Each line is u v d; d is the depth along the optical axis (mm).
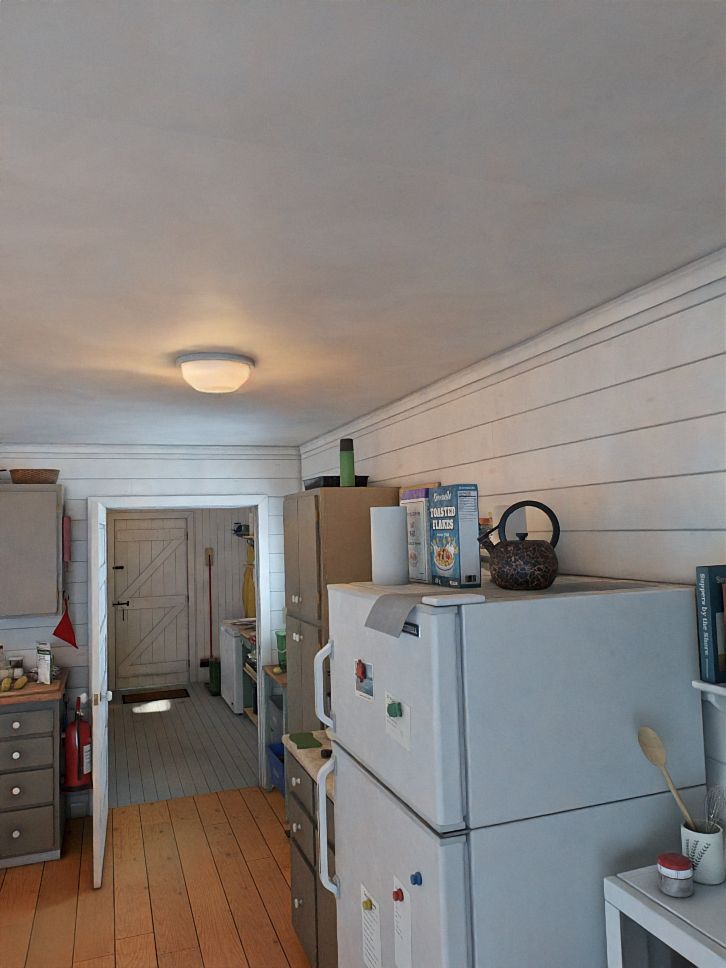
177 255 1620
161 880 3813
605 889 1420
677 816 1673
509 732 1537
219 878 3817
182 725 6875
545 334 2351
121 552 8628
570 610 1611
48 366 2636
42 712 4051
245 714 7078
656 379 1907
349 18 883
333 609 2144
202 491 5128
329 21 887
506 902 1508
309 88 1021
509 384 2601
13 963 3107
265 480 5290
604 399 2106
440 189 1339
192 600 8844
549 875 1547
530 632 1572
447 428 3076
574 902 1564
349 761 2009
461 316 2159
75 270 1692
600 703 1622
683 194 1390
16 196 1317
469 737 1505
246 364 2611
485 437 2768
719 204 1439
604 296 2007
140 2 846
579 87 1037
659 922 1281
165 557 8787
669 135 1174
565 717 1588
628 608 1666
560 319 2222
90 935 3308
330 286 1857
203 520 8973
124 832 4442
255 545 5272
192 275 1748
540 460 2418
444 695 1491
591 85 1033
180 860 4041
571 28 913
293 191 1330
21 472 4499
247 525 8387
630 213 1469
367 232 1524
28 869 3985
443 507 1984
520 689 1554
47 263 1644
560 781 1572
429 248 1622
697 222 1523
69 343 2330
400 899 1646
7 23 874
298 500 3735
